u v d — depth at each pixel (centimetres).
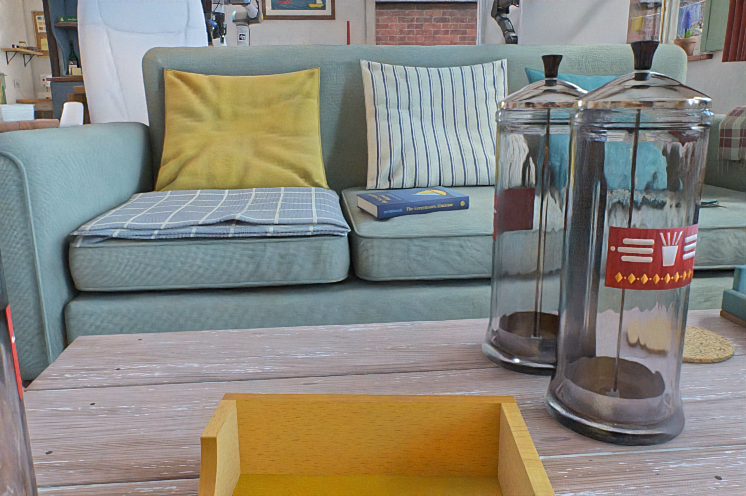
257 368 58.3
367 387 54.1
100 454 44.1
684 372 56.4
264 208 125.9
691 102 39.3
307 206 129.4
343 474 40.6
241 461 40.7
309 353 61.7
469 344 63.5
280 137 165.5
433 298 119.3
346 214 148.7
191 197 142.6
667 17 354.5
